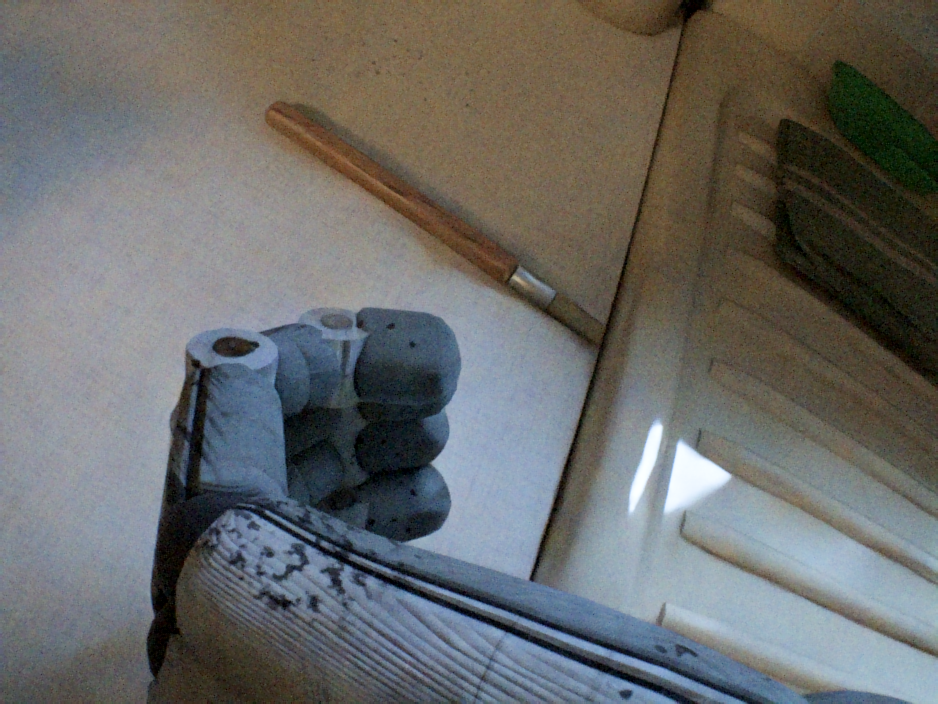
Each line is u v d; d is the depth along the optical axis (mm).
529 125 334
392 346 114
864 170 409
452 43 347
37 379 192
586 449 246
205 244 238
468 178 300
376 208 273
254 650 57
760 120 433
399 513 151
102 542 178
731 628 233
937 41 426
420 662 53
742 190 379
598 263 304
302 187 265
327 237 258
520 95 344
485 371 255
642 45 422
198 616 60
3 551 164
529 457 244
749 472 274
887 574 282
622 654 52
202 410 84
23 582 163
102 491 185
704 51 423
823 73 489
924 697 255
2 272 202
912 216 413
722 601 244
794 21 466
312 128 270
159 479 194
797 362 322
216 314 227
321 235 258
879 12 430
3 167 219
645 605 232
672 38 445
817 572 259
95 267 217
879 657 257
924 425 346
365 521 151
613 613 59
